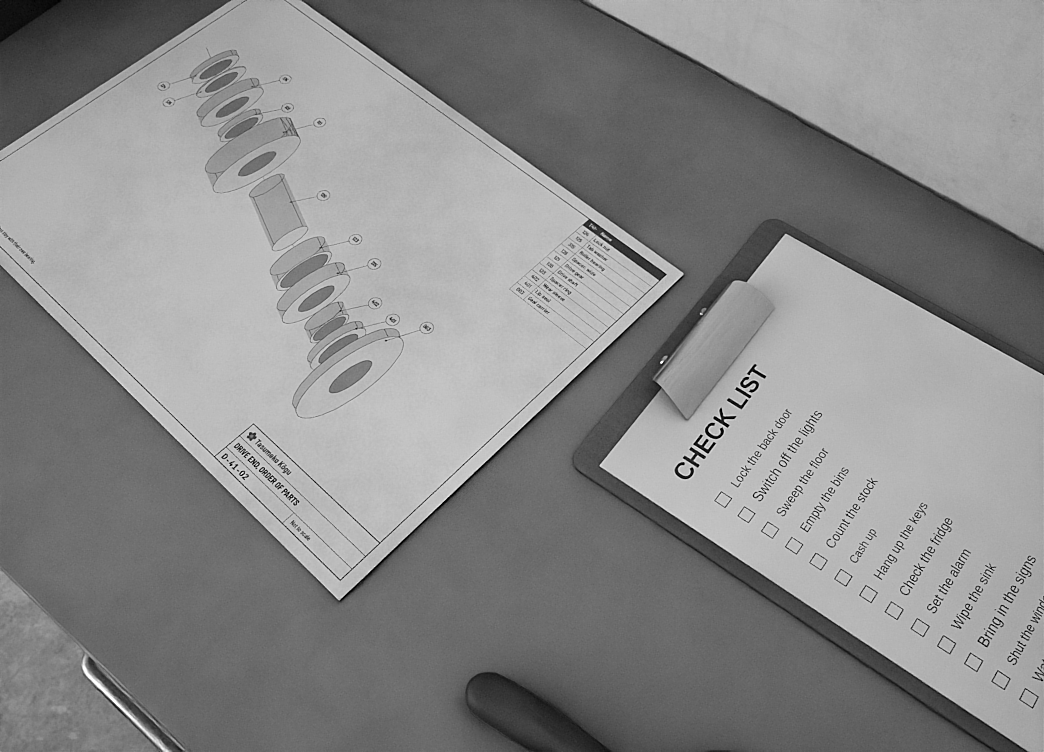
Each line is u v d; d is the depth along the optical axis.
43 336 0.658
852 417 0.618
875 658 0.550
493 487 0.604
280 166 0.720
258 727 0.540
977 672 0.545
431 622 0.566
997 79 0.618
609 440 0.614
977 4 0.592
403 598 0.572
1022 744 0.527
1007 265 0.676
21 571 0.582
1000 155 0.654
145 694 0.549
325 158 0.723
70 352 0.652
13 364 0.648
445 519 0.595
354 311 0.661
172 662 0.557
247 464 0.610
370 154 0.724
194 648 0.560
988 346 0.641
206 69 0.766
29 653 1.392
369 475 0.606
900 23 0.634
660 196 0.706
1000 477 0.598
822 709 0.541
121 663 0.557
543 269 0.675
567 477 0.606
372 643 0.561
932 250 0.682
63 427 0.626
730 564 0.576
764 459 0.606
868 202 0.702
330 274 0.675
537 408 0.626
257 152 0.726
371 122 0.739
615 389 0.634
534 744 0.520
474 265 0.677
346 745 0.535
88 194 0.710
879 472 0.601
